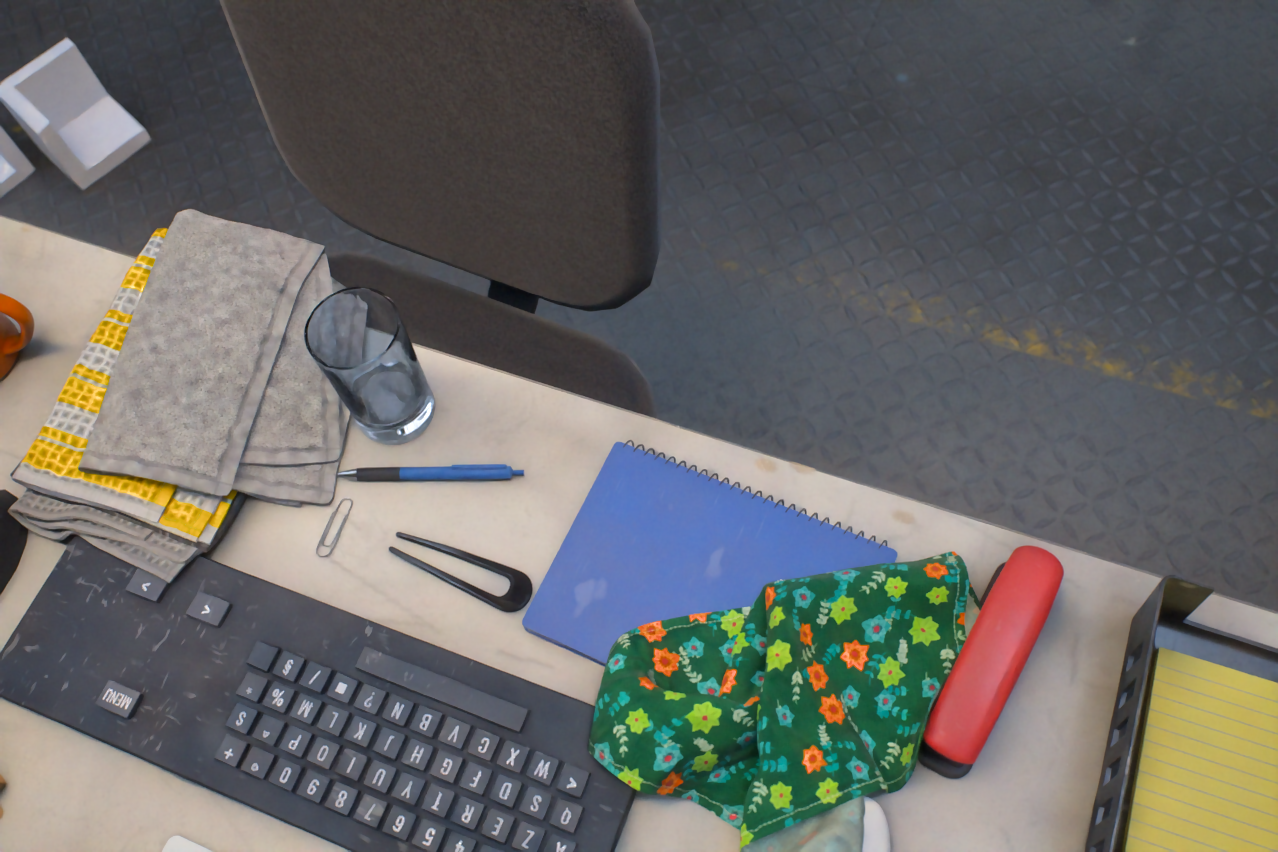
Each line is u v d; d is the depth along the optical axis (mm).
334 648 754
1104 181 1789
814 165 1853
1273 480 1539
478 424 839
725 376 1687
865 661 716
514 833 690
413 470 815
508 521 801
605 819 689
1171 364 1632
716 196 1842
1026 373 1646
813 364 1683
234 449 802
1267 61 1871
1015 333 1678
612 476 796
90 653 767
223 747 725
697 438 818
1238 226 1729
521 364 1180
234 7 982
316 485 820
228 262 865
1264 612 726
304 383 841
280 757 724
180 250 862
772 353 1698
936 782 696
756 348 1704
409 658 746
